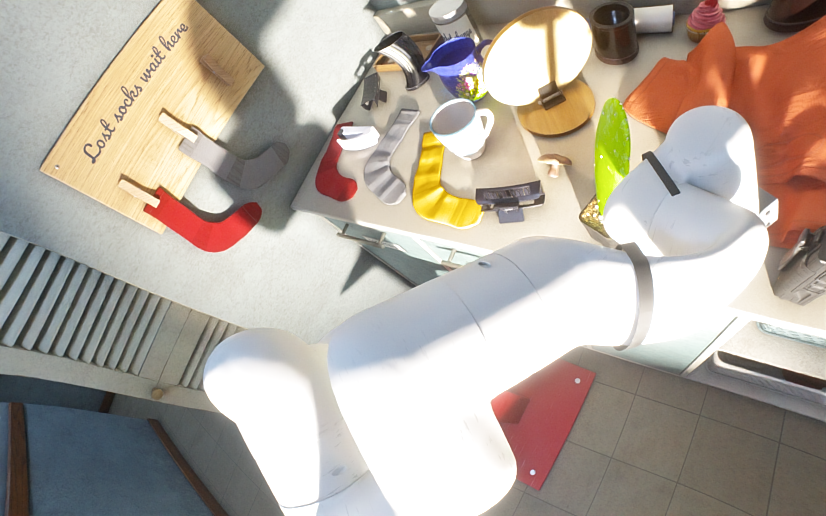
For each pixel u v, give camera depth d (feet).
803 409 2.713
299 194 3.179
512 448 4.220
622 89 2.060
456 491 0.609
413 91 3.002
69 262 2.298
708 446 3.206
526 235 2.022
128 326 2.751
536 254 0.765
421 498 0.615
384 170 2.748
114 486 4.996
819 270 1.006
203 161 2.435
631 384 3.886
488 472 0.635
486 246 2.117
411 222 2.450
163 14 1.981
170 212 2.339
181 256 2.547
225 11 2.324
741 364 3.015
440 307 0.699
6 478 4.214
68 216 1.894
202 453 6.736
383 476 0.653
